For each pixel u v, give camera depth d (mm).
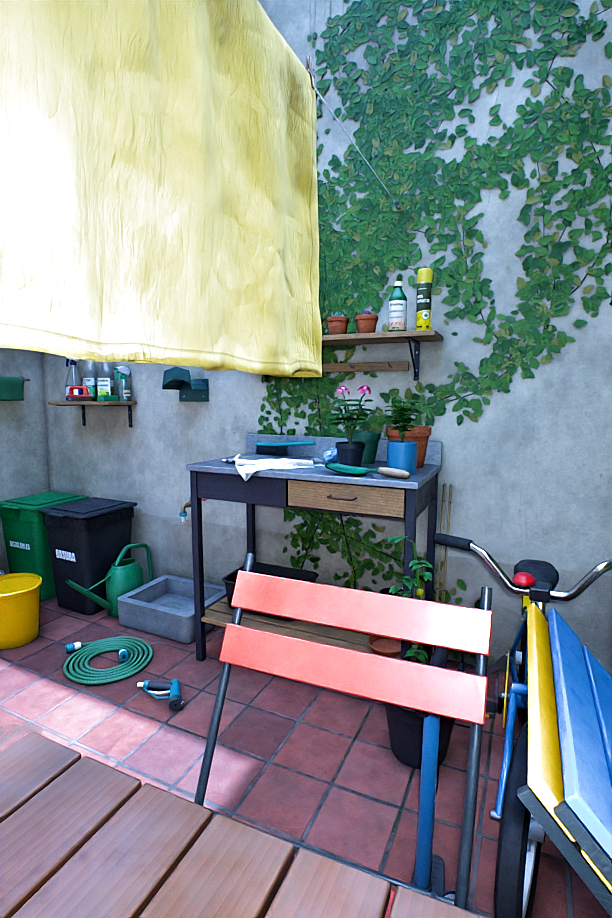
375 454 1872
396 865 1051
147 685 1709
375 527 2001
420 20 1701
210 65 733
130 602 2165
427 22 1690
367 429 1969
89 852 355
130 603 2161
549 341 1652
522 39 1573
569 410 1654
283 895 326
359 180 1867
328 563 2116
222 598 2255
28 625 2013
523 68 1587
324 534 2102
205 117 679
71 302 501
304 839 1119
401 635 692
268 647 754
